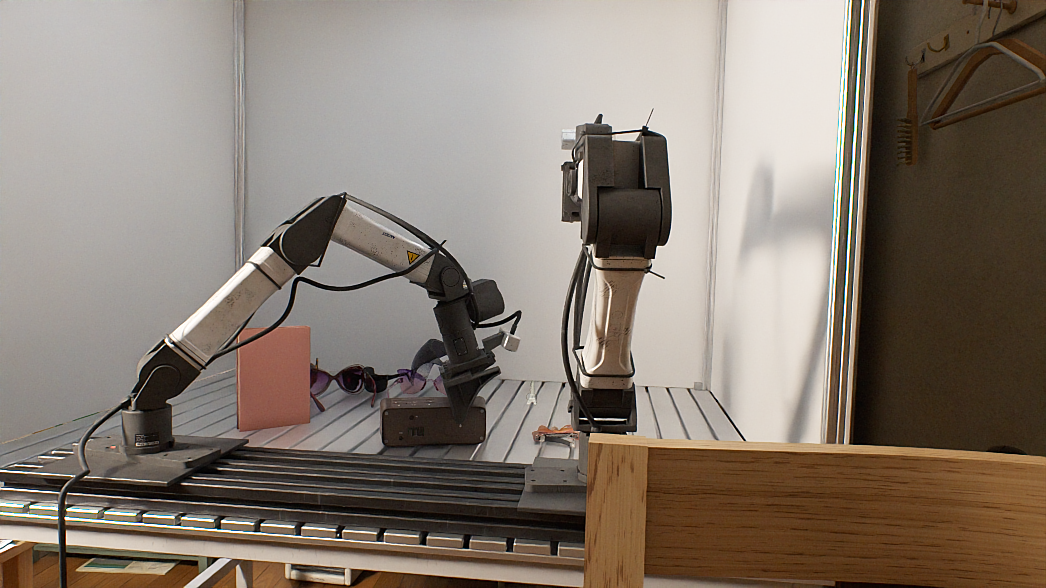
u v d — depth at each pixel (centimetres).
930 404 166.4
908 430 177.0
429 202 180.1
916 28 179.2
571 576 81.8
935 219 166.6
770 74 117.6
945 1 165.0
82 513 88.1
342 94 181.0
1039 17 129.9
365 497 84.5
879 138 199.7
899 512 39.2
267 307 187.6
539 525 82.7
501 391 166.1
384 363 184.6
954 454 39.4
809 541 39.6
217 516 87.2
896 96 189.6
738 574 39.9
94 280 135.3
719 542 39.8
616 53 171.6
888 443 188.2
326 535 84.2
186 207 163.8
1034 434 128.2
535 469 91.2
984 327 145.1
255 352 126.1
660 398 162.5
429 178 179.6
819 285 86.5
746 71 139.2
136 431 93.4
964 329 152.6
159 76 152.6
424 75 177.9
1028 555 38.3
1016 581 38.5
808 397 89.7
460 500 83.8
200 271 170.3
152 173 151.3
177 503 87.7
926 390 168.5
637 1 170.1
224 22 177.2
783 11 109.9
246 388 125.6
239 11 180.8
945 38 160.1
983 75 148.2
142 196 148.3
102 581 210.7
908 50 183.3
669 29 169.7
